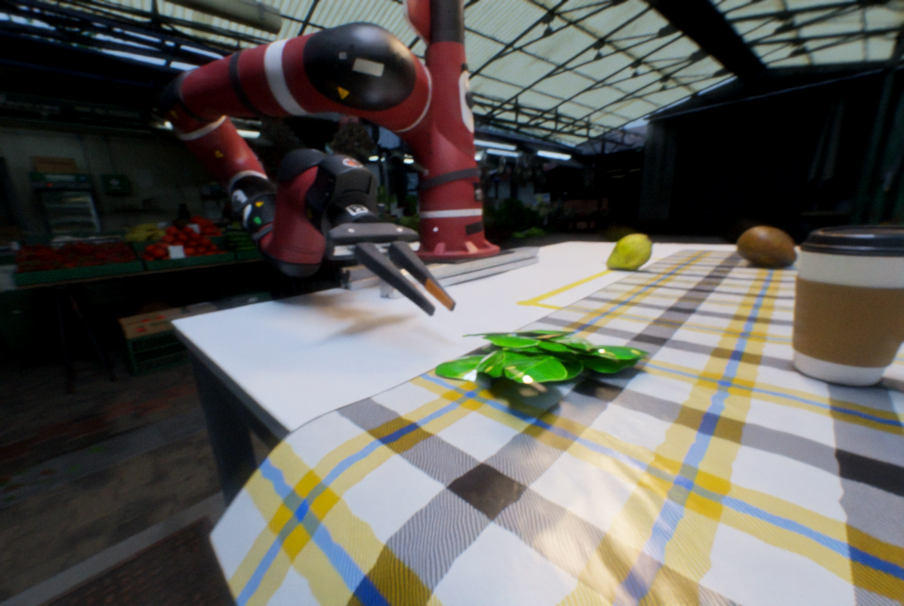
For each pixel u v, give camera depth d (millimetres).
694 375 279
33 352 3140
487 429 223
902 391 243
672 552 138
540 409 242
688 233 9090
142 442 1747
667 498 164
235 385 319
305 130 5210
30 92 3311
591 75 6025
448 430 223
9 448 1749
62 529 1258
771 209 7905
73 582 1065
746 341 340
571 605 120
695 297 501
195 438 1757
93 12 3129
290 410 258
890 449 189
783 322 385
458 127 684
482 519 154
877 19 4469
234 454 555
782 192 7743
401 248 410
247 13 1960
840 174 7109
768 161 7778
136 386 2366
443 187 692
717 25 4899
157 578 1065
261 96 584
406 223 4051
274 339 415
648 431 213
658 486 172
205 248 2736
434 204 705
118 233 3505
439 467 189
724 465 183
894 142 2606
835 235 238
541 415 235
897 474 172
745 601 118
